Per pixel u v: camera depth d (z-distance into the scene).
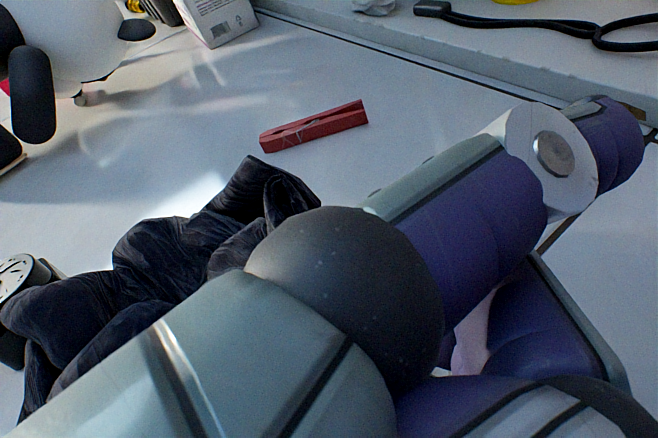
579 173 0.059
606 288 0.159
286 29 0.449
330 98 0.318
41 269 0.212
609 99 0.075
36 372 0.173
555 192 0.056
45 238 0.282
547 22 0.271
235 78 0.391
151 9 0.582
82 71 0.386
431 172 0.051
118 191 0.301
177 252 0.202
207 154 0.306
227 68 0.414
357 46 0.372
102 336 0.161
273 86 0.358
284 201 0.188
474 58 0.283
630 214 0.180
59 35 0.361
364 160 0.253
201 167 0.295
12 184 0.352
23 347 0.203
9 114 0.482
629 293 0.156
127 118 0.390
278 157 0.279
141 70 0.476
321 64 0.365
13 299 0.173
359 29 0.375
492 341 0.052
